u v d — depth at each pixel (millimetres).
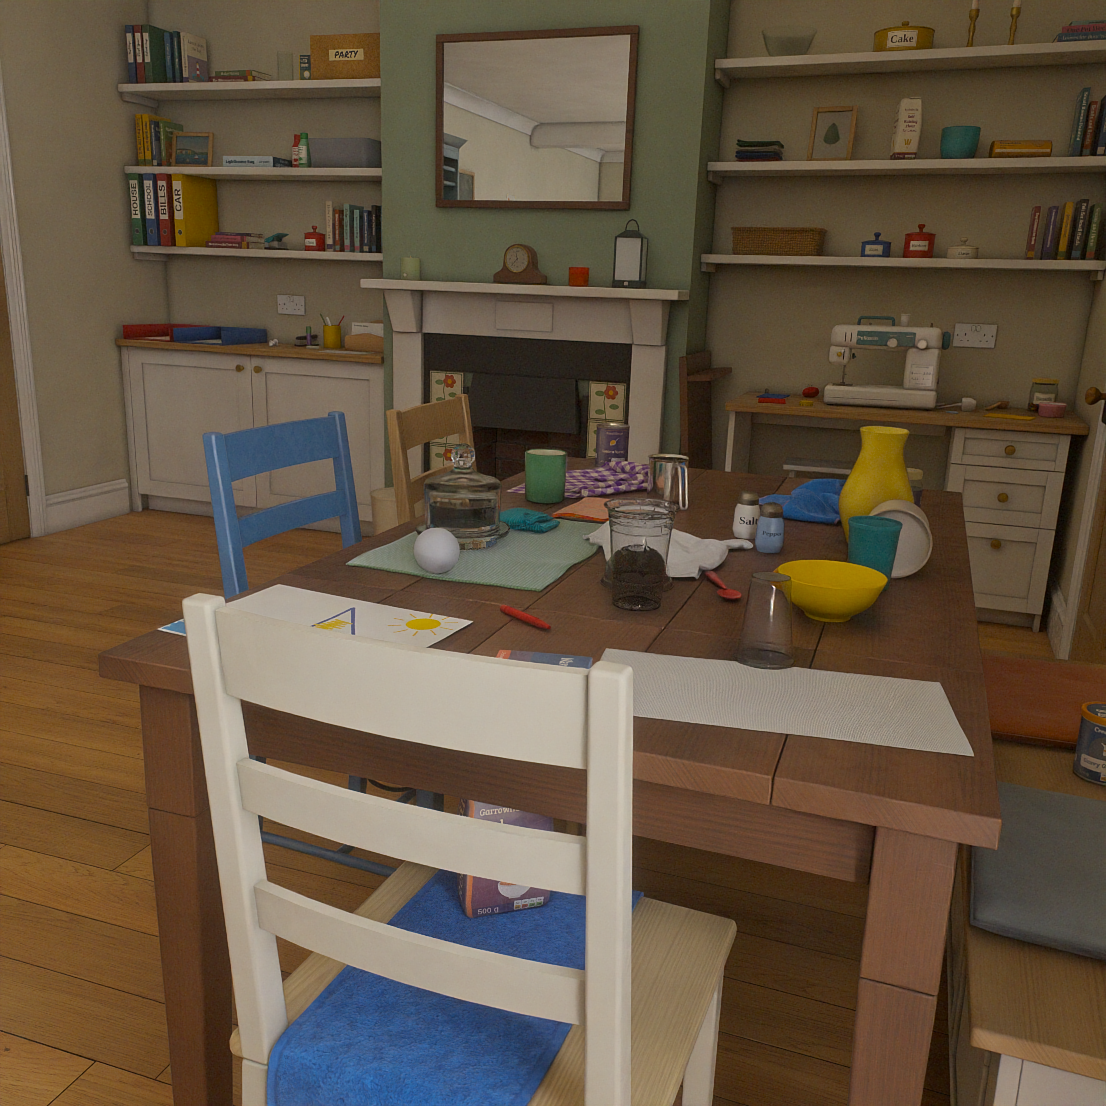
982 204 3851
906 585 1488
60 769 2469
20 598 3707
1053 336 3870
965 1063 1351
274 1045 987
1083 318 3824
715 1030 1206
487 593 1382
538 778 1041
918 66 3739
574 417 4117
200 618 827
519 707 738
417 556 1431
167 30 4814
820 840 954
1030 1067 1046
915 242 3807
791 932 1938
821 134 3880
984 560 3704
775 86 3996
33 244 4363
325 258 4541
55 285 4491
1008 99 3750
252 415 4720
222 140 4847
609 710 711
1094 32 3469
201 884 1196
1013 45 3522
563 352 4120
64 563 4154
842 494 1688
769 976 1813
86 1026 1648
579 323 4055
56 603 3665
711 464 4359
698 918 1201
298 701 813
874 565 1432
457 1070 955
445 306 4229
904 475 1651
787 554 1639
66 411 4624
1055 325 3859
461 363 4279
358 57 4298
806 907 2018
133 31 4648
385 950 869
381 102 4167
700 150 3809
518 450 4632
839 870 955
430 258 4247
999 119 3773
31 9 4239
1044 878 1257
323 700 800
